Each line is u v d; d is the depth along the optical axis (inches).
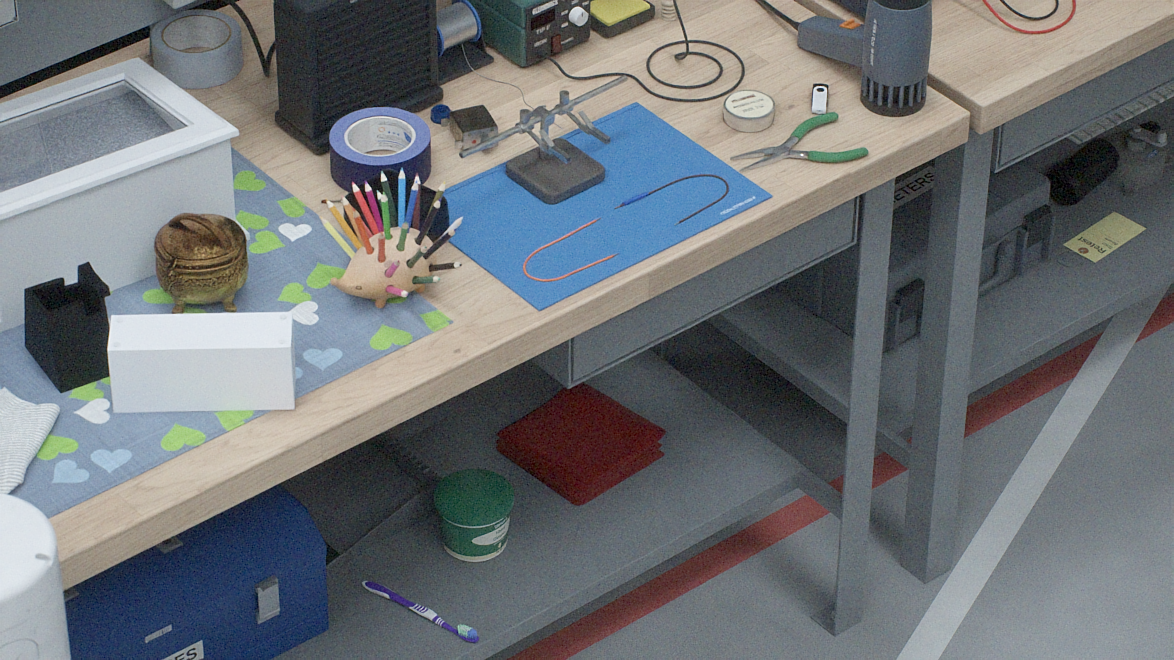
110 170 150.51
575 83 167.40
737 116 163.81
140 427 146.84
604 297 154.59
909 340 193.83
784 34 170.83
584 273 155.30
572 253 156.47
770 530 193.11
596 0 171.66
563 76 167.87
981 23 171.67
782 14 170.96
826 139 163.78
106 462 145.04
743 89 167.04
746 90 165.52
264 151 162.84
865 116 165.29
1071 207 203.78
